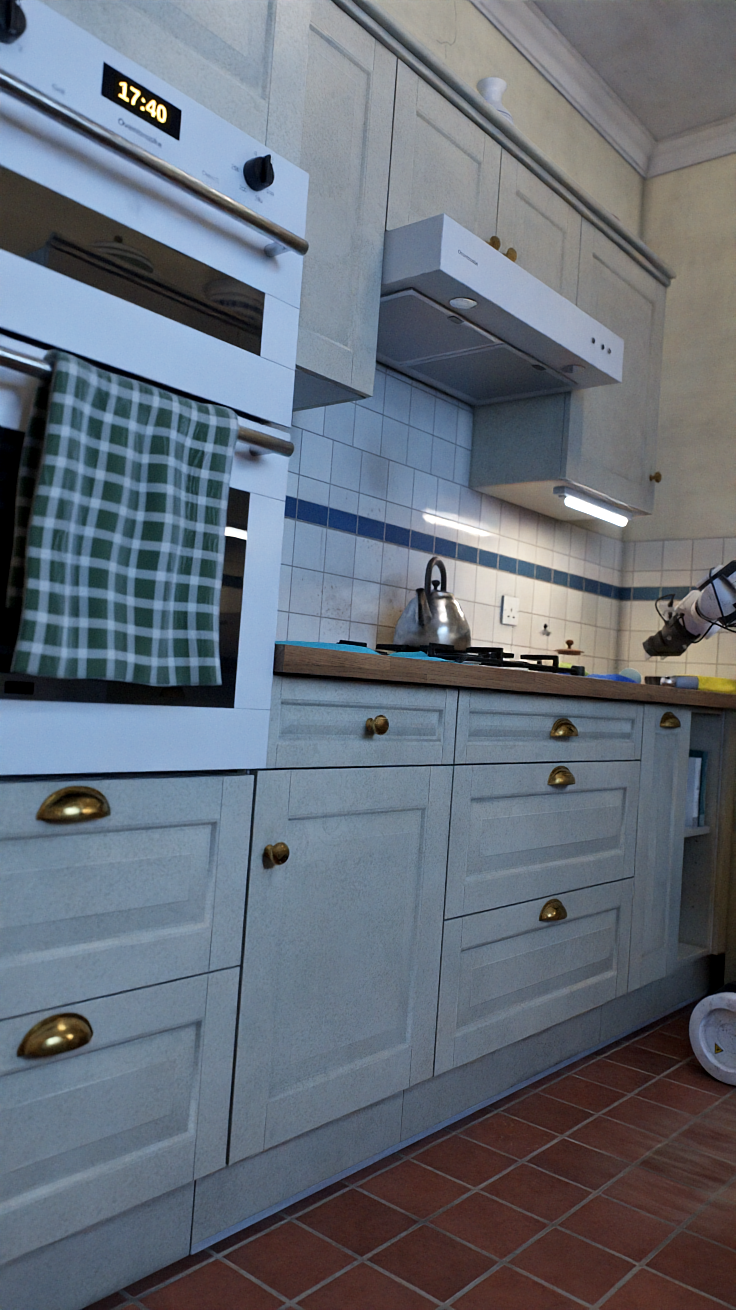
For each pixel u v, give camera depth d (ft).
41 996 3.884
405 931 5.683
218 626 4.101
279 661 4.690
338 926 5.226
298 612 7.600
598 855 7.500
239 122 4.537
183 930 4.431
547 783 6.855
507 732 6.462
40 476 3.467
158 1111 4.346
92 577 3.647
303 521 7.613
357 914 5.342
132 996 4.218
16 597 3.574
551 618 10.546
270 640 4.672
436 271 6.387
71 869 3.975
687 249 11.572
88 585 3.640
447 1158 5.954
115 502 3.701
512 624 9.897
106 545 3.680
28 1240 3.871
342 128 6.322
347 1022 5.304
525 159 7.911
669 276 9.996
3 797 3.736
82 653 3.627
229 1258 4.772
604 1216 5.407
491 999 6.391
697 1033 7.641
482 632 9.545
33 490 3.601
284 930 4.945
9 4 3.495
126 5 4.061
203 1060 4.531
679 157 11.657
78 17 3.886
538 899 6.810
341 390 6.517
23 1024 3.827
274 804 4.833
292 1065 4.993
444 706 5.896
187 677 4.008
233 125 4.510
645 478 9.856
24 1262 4.097
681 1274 4.903
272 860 4.723
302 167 6.057
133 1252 4.522
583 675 7.804
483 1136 6.285
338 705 5.192
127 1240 4.494
